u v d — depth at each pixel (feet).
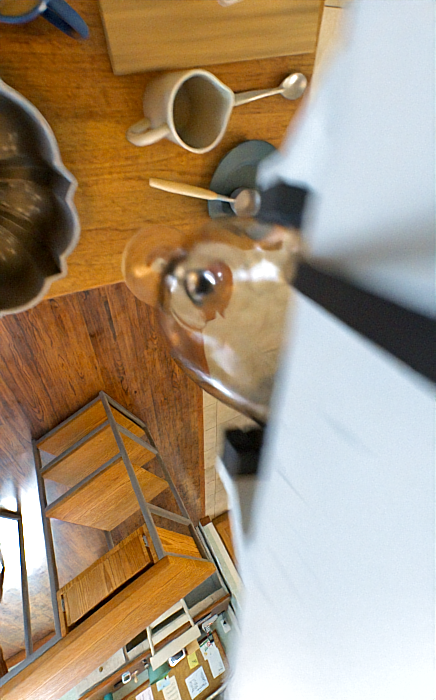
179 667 10.775
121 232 1.535
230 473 0.321
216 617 11.109
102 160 1.326
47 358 5.076
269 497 0.180
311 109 0.214
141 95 1.265
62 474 5.584
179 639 9.311
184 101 1.333
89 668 4.737
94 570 4.153
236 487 0.307
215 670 10.734
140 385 6.442
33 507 7.005
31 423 5.661
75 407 5.943
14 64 1.055
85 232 1.456
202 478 10.180
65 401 5.748
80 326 5.035
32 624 10.280
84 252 1.505
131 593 3.857
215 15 1.208
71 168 1.290
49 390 5.444
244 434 0.353
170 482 6.159
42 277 1.201
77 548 8.935
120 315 5.276
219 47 1.271
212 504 11.858
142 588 3.900
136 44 1.146
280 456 0.170
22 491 6.547
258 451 0.327
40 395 5.414
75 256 1.496
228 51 1.293
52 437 5.812
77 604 3.991
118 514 5.890
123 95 1.237
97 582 4.056
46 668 3.844
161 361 6.341
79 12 1.059
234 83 1.401
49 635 11.335
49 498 7.094
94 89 1.186
